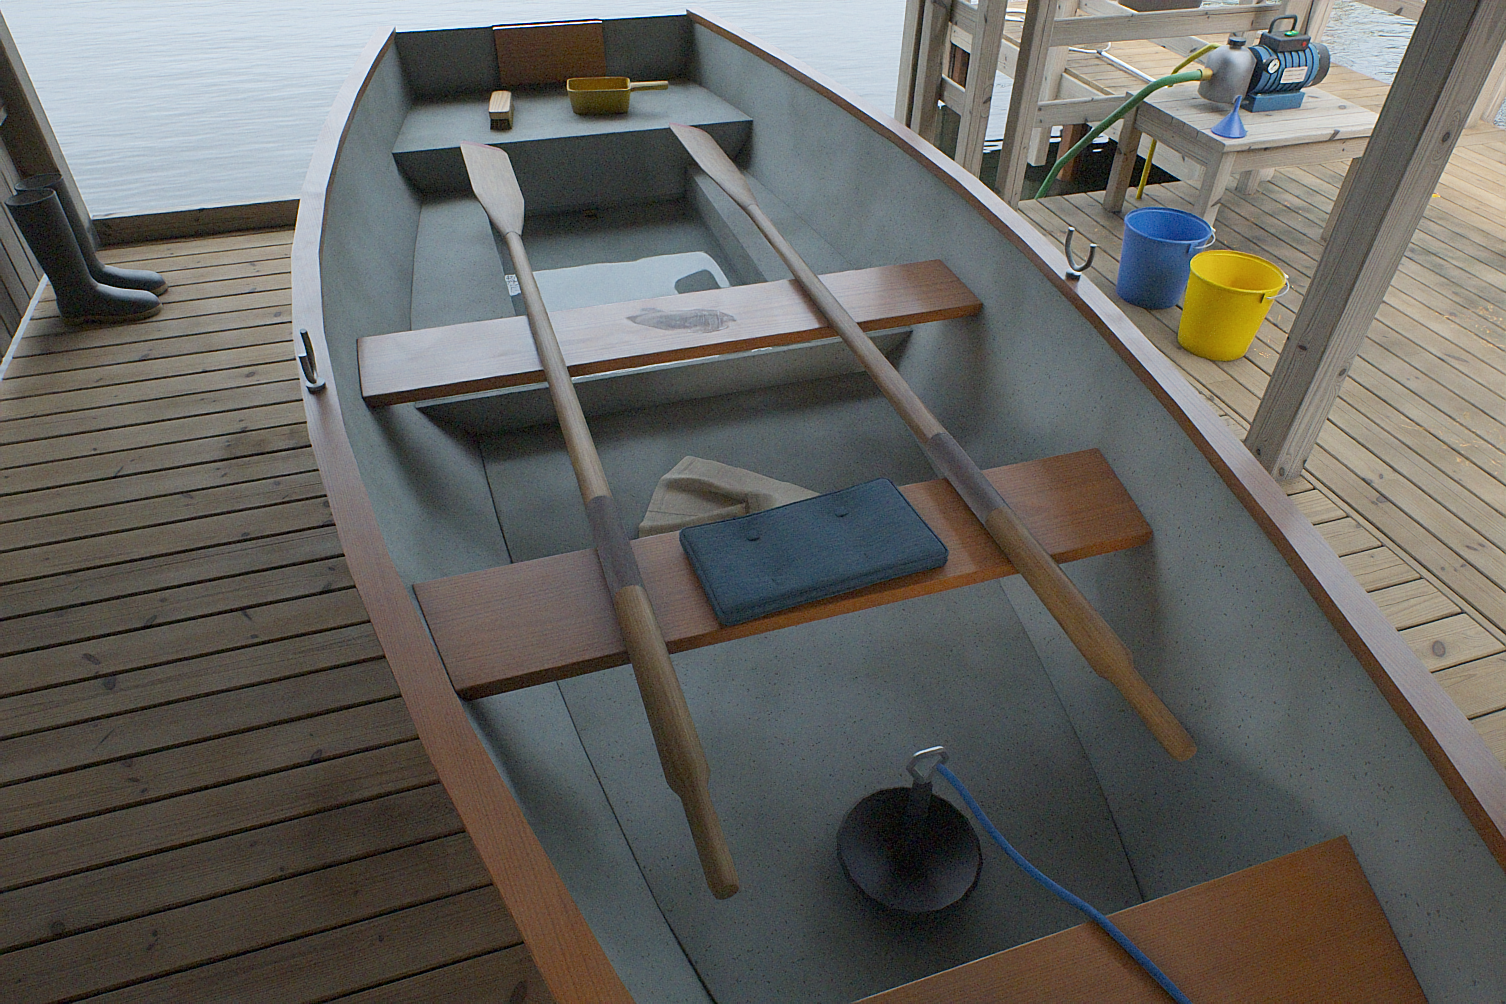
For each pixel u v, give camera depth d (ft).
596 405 7.023
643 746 4.888
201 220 11.957
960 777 4.788
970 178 7.188
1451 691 6.919
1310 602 3.976
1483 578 7.818
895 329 7.513
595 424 6.983
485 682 4.224
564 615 4.534
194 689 6.703
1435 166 6.960
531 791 4.262
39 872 5.668
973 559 4.883
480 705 4.444
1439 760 3.215
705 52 10.499
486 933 5.447
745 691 5.168
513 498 6.337
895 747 4.915
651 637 4.231
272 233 12.127
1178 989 3.169
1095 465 5.496
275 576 7.553
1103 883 4.379
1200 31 12.616
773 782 4.744
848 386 7.429
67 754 6.281
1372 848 3.526
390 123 9.261
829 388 7.402
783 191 9.379
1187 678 4.638
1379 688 3.513
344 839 5.867
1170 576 4.900
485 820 2.979
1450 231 12.909
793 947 4.128
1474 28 6.317
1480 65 6.522
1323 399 8.204
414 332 6.446
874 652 5.394
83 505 8.142
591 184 9.770
